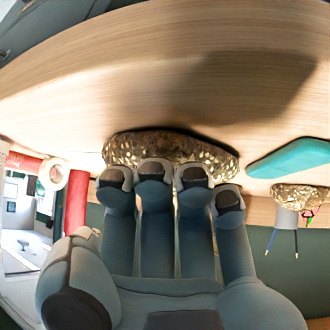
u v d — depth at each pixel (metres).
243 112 0.108
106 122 0.152
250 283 0.068
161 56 0.076
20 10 0.302
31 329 1.035
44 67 0.104
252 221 0.678
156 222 0.113
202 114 0.120
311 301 0.561
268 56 0.062
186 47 0.072
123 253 0.102
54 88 0.101
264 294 0.052
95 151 0.267
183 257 0.102
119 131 0.171
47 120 0.156
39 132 0.196
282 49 0.060
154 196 0.083
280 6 0.061
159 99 0.108
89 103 0.120
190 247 0.102
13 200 6.721
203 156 0.151
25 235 6.425
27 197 7.373
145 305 0.065
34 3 0.266
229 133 0.144
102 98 0.112
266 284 0.646
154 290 0.079
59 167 0.368
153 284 0.082
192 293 0.077
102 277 0.056
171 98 0.105
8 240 5.187
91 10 0.167
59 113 0.139
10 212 6.564
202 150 0.149
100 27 0.092
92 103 0.119
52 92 0.105
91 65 0.088
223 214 0.075
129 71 0.084
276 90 0.080
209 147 0.155
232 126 0.130
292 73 0.065
